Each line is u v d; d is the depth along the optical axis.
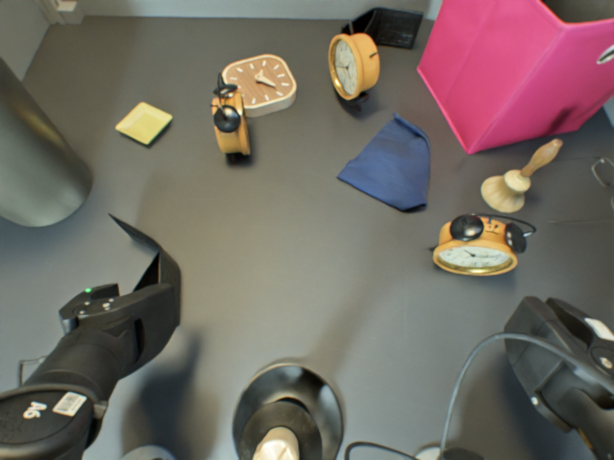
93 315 0.337
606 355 0.328
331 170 0.691
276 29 0.878
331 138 0.726
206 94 0.779
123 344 0.338
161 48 0.844
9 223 0.634
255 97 0.742
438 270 0.601
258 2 0.862
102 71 0.808
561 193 0.671
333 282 0.590
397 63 0.827
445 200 0.662
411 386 0.520
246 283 0.588
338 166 0.695
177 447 0.484
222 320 0.561
